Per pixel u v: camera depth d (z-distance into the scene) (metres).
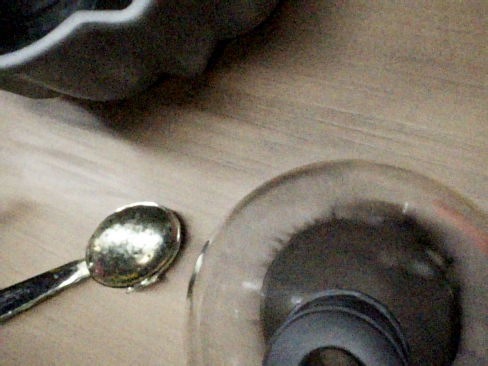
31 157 0.246
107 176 0.228
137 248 0.191
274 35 0.218
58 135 0.244
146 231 0.192
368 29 0.204
